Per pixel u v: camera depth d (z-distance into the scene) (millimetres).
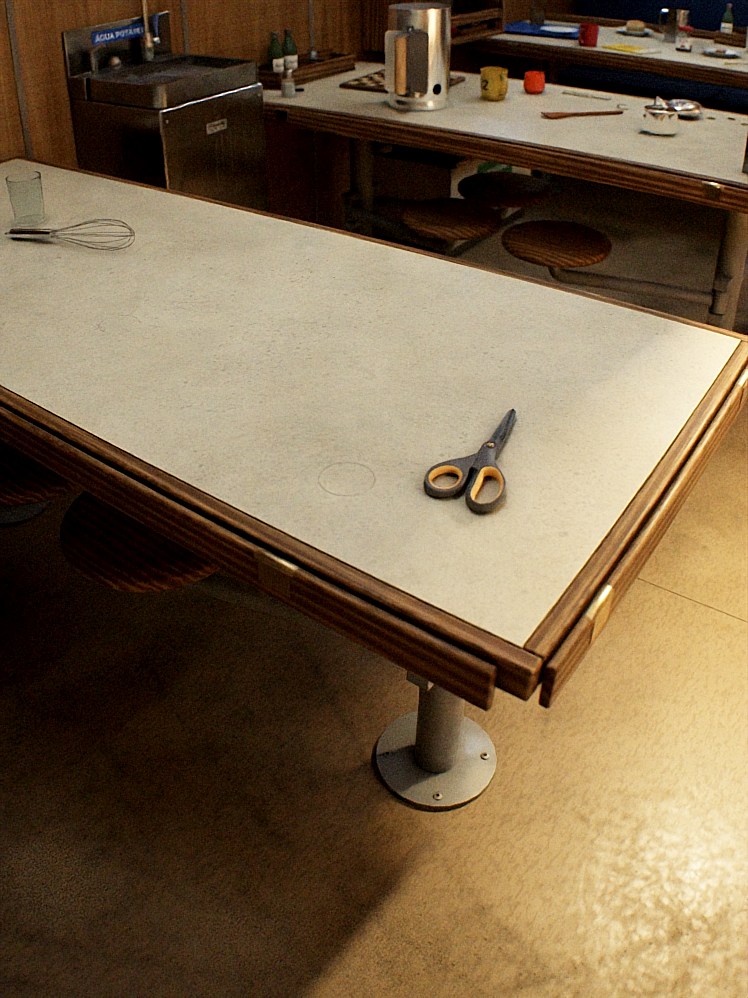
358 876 1288
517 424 1050
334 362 1203
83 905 1248
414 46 2372
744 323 2887
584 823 1341
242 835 1363
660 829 1313
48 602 1865
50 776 1469
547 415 1065
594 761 1449
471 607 789
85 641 1762
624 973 1101
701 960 1098
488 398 1105
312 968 1153
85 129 2326
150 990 1124
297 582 853
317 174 3259
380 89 2709
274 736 1543
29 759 1501
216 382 1167
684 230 3671
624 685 1595
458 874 1280
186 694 1636
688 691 1565
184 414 1101
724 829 1295
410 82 2425
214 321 1328
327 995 1114
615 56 3328
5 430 1145
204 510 935
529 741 1501
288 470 989
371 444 1027
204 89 2206
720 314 2286
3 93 2160
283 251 1564
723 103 3948
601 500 914
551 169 2114
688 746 1455
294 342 1258
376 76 2876
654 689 1579
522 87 2747
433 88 2602
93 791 1442
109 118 2245
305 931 1208
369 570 839
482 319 1300
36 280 1499
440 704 1357
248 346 1253
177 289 1438
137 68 2359
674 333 1239
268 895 1265
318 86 2828
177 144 2189
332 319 1318
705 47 3392
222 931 1211
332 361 1205
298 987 1127
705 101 4007
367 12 3166
